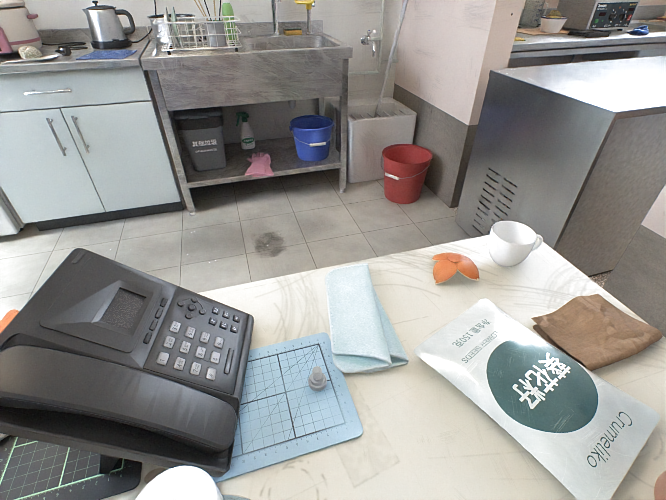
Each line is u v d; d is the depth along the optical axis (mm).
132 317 365
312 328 460
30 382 266
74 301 337
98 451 279
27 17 1534
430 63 2033
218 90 1694
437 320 471
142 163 1805
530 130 1364
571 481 307
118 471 327
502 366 380
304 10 2080
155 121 1713
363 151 2235
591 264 1573
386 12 2213
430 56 2021
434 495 315
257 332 455
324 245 1823
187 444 308
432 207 2114
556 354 394
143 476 326
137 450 286
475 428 361
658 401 383
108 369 297
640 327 441
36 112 1557
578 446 322
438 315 478
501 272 545
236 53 1625
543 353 394
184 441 305
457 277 536
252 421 363
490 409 355
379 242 1843
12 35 1496
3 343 284
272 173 2004
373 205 2130
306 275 539
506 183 1533
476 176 1708
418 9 2051
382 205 2131
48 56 1503
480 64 1657
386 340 431
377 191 2264
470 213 1803
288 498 313
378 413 373
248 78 1703
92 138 1677
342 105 1926
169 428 295
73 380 279
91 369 291
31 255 1756
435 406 379
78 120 1619
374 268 552
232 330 420
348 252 1778
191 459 306
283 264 1706
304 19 2106
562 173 1269
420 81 2165
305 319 472
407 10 2162
